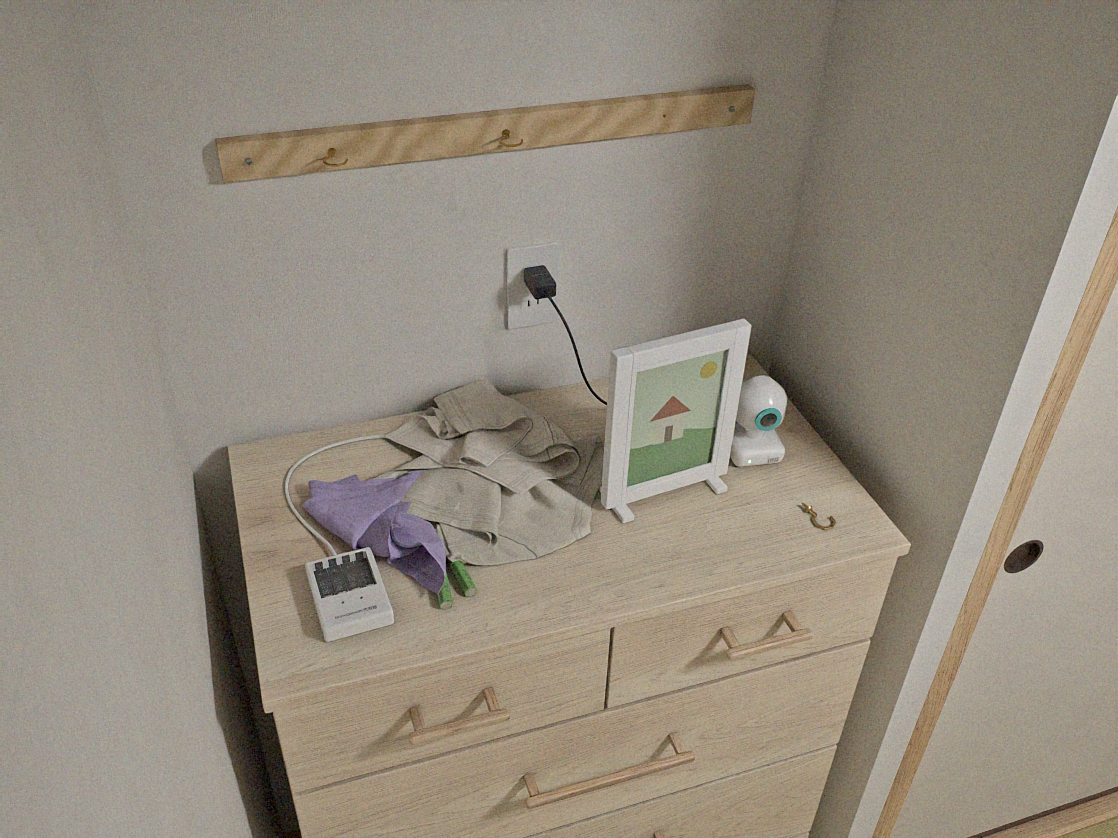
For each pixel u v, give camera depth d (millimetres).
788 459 1347
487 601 1141
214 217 1171
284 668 1062
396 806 1217
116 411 765
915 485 1287
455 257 1303
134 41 1037
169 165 1121
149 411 986
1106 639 1613
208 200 1157
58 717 429
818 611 1262
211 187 1150
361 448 1341
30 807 366
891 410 1308
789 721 1396
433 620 1118
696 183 1354
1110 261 1028
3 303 469
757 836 1570
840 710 1424
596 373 1491
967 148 1090
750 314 1520
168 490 1024
